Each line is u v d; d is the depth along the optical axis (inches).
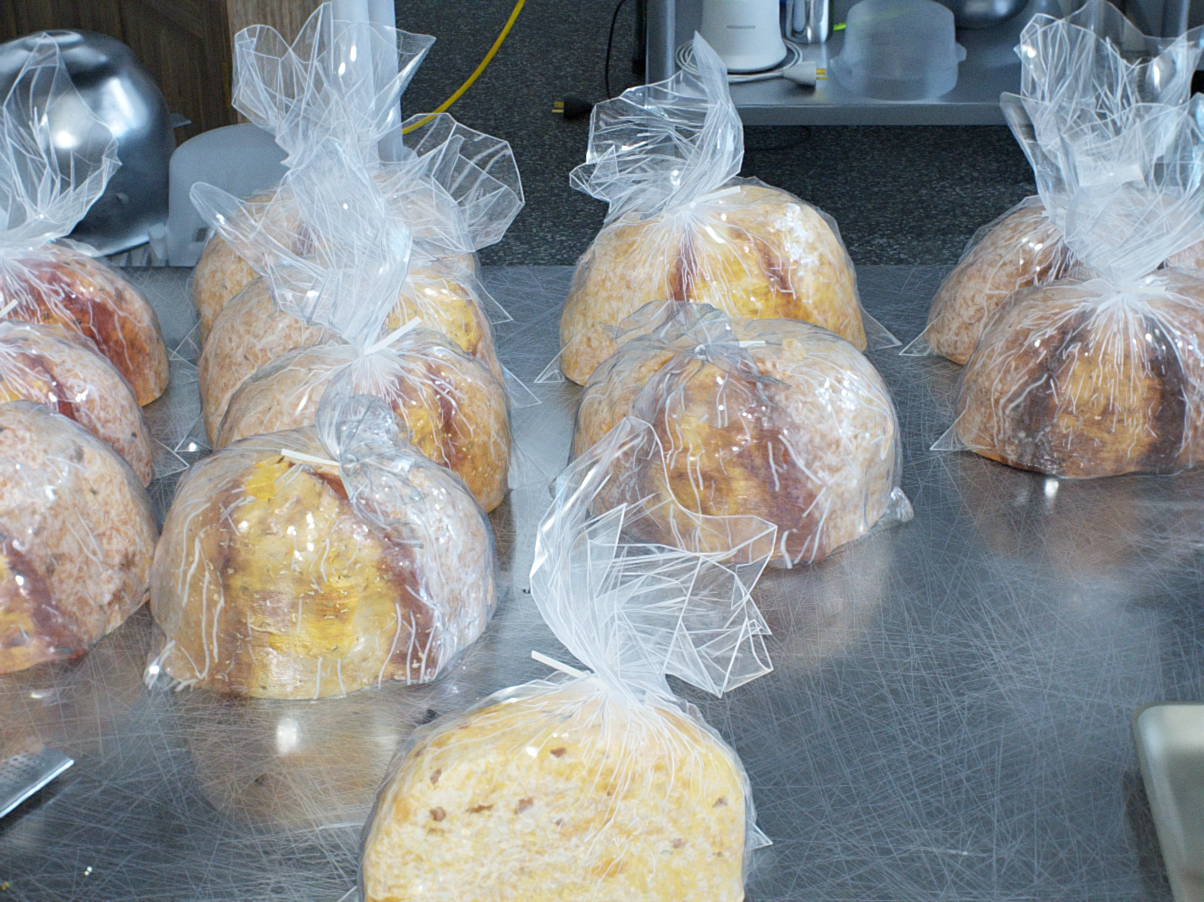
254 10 106.64
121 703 56.70
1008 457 64.85
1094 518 62.81
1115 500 63.52
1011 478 64.51
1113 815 52.80
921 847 52.00
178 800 53.67
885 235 155.67
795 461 60.12
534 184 162.87
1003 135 168.56
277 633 55.79
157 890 51.17
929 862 51.59
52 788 54.09
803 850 51.97
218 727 55.88
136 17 114.36
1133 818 52.71
